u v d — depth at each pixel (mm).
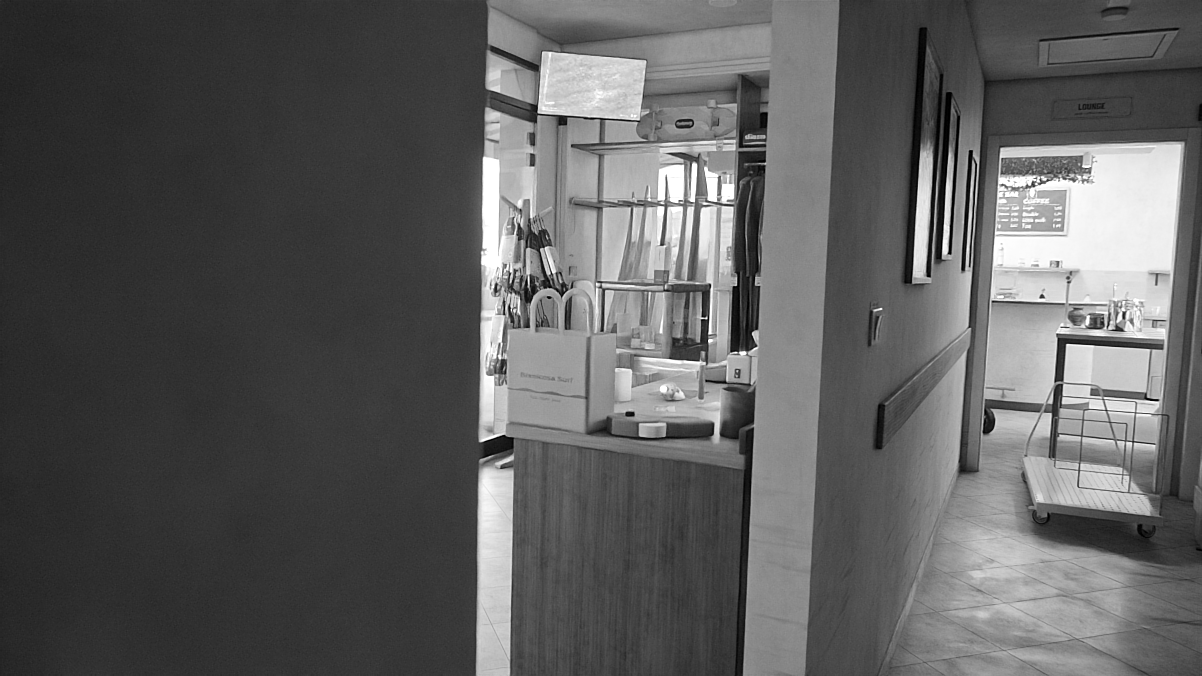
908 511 3000
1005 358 7999
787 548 1595
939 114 2909
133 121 344
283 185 415
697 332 6085
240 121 390
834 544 1777
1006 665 2773
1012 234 9862
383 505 496
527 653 1915
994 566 3712
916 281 2585
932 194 2934
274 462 421
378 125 472
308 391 438
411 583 524
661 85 6009
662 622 1753
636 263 6012
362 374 473
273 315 415
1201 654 2889
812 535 1574
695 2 5071
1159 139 4905
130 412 351
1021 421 7416
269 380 415
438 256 527
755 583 1629
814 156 1525
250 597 413
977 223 5392
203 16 370
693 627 1722
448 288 539
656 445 1729
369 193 469
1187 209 4865
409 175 498
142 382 355
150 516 362
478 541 587
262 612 420
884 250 2124
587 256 6545
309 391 439
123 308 346
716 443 1744
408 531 518
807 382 1558
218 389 389
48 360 320
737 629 1683
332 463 457
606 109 5799
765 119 8663
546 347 1845
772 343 1583
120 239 342
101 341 338
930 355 3344
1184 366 4932
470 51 543
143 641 363
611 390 1872
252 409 407
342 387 460
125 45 339
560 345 1824
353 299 463
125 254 345
